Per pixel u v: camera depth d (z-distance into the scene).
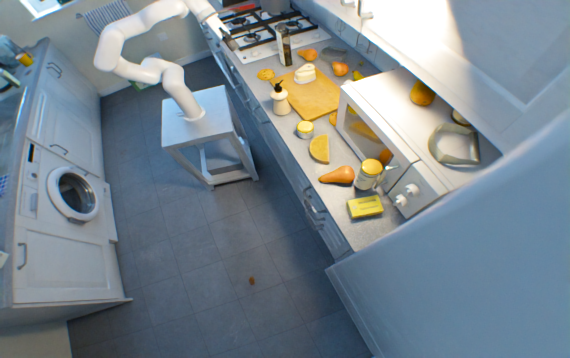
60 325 1.482
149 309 1.550
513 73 0.350
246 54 1.335
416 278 0.229
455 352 0.209
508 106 0.385
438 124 0.669
